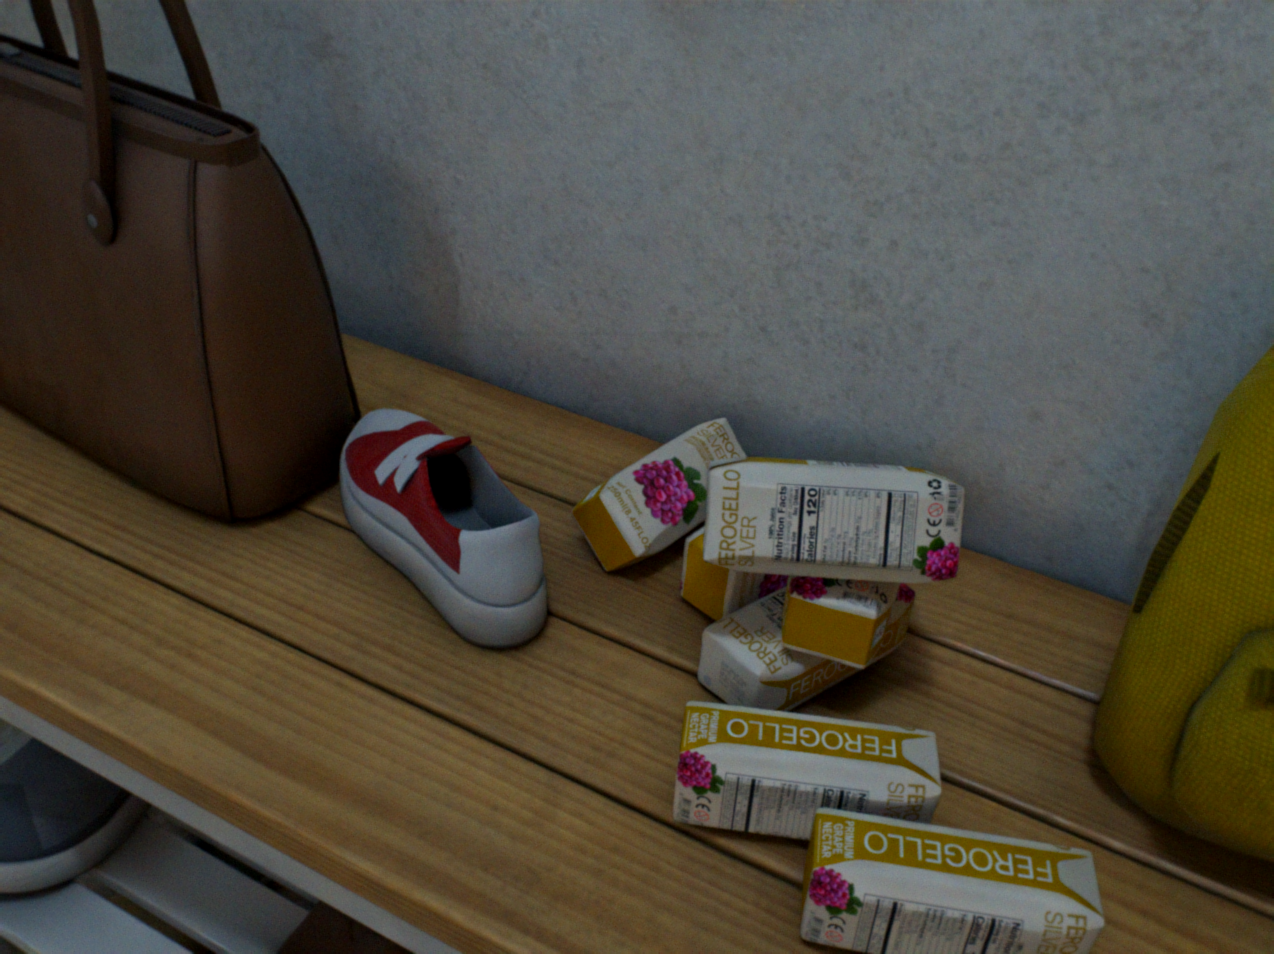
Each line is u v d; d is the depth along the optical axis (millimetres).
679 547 652
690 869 482
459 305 789
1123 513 633
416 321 815
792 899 473
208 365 589
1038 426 633
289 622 586
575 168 695
